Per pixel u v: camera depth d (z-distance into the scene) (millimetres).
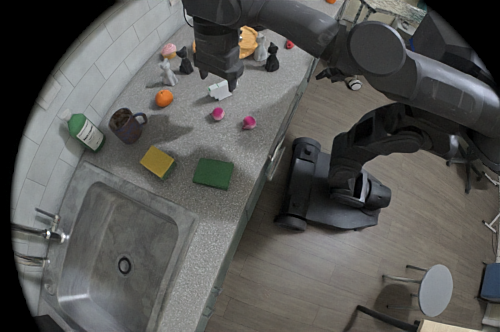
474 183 1736
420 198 1628
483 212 1682
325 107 1715
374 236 1536
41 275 479
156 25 582
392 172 1648
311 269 1463
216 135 618
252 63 683
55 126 408
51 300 470
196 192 583
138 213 726
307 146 1396
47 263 312
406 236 1555
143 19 501
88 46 369
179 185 583
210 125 623
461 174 1733
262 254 1461
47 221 488
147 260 698
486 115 199
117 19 399
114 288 666
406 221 1578
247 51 648
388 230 1553
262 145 621
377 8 870
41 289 472
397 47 190
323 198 1382
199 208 576
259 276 1432
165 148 601
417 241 1555
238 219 578
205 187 587
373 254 1510
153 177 582
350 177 943
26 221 386
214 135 618
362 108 1749
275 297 1413
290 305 1409
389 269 1497
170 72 593
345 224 1361
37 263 279
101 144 576
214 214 576
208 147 609
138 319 653
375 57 210
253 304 1394
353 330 1396
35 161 374
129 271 684
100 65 465
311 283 1445
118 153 589
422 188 1648
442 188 1672
